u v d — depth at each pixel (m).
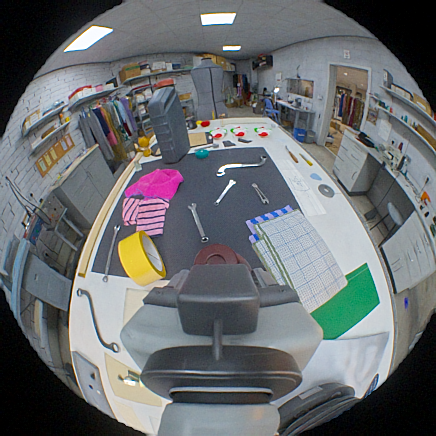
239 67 5.021
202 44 2.188
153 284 0.270
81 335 0.146
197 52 2.946
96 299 0.230
